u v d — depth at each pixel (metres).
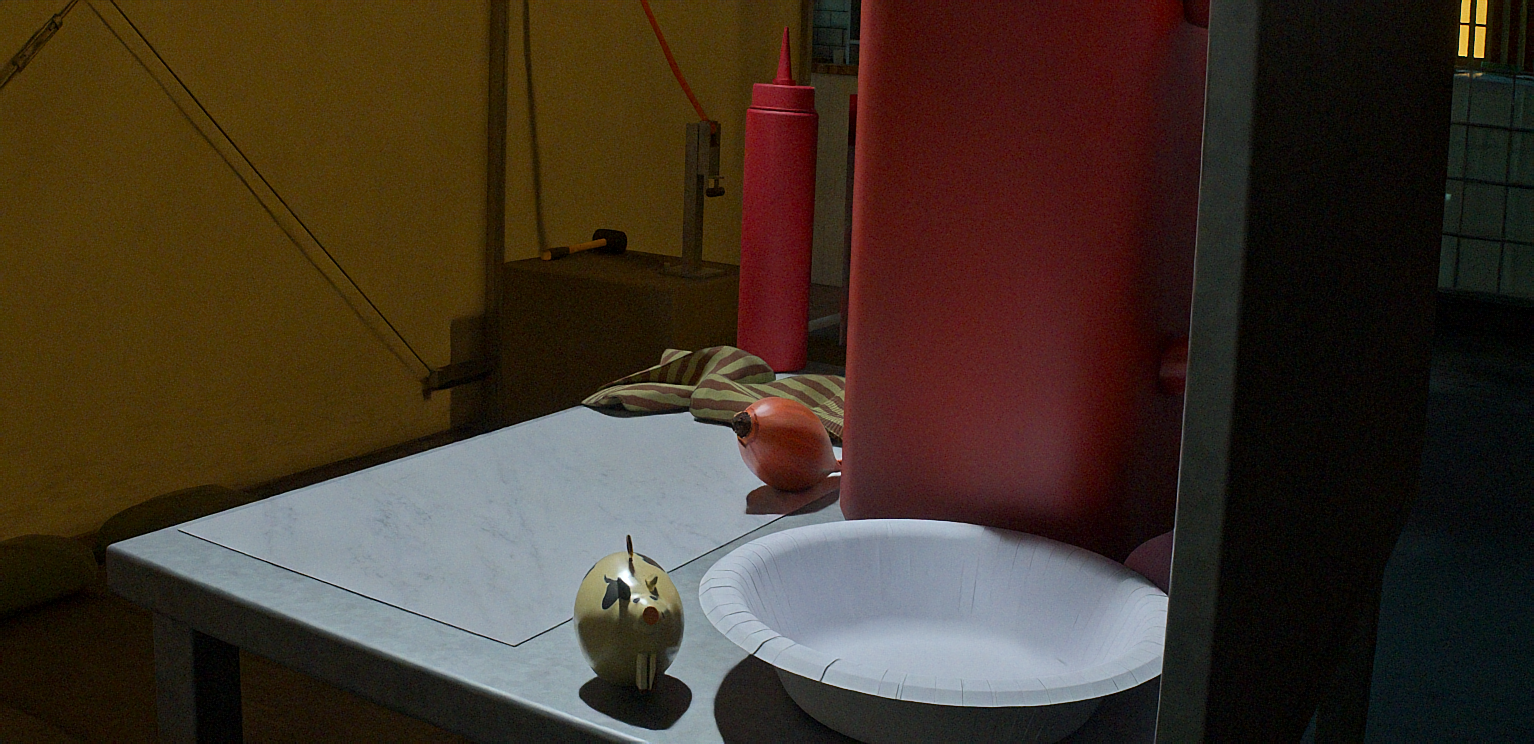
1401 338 0.760
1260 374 0.433
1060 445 0.652
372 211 4.229
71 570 3.048
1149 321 0.667
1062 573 0.617
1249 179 0.399
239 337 3.838
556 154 4.933
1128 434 0.665
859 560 0.634
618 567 0.561
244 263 3.830
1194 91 0.685
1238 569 0.434
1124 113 0.636
